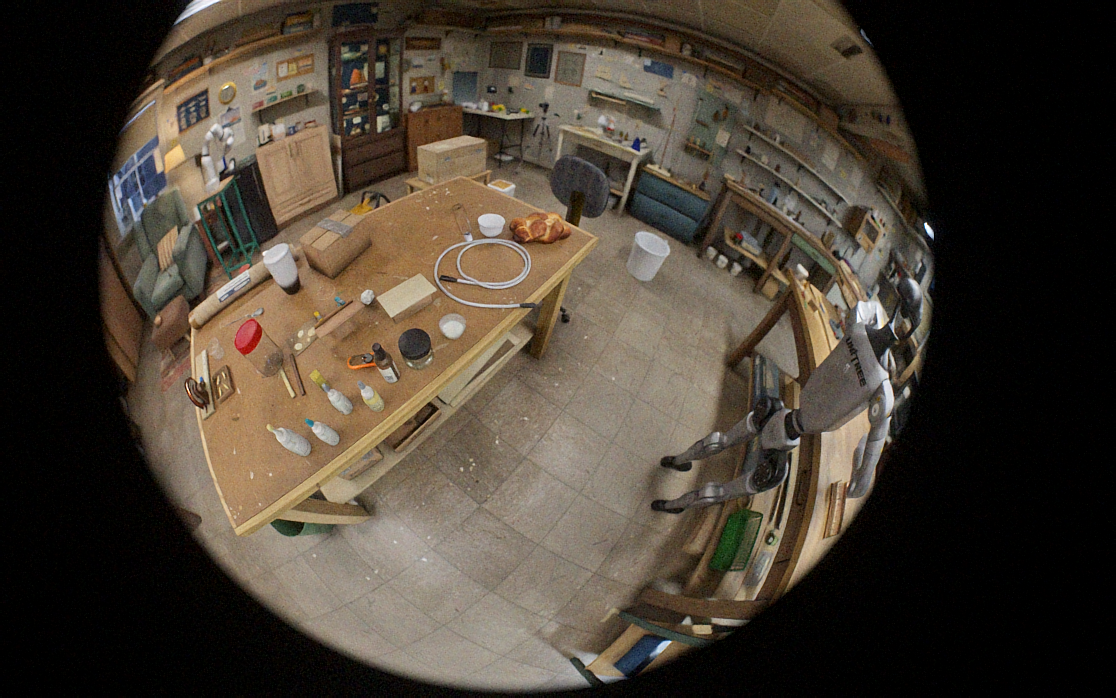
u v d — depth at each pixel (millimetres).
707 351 1499
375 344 414
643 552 591
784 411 408
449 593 440
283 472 256
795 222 1594
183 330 726
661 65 2071
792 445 320
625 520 741
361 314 587
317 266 652
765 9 497
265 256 494
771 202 1842
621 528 711
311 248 606
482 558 605
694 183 2493
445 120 3156
